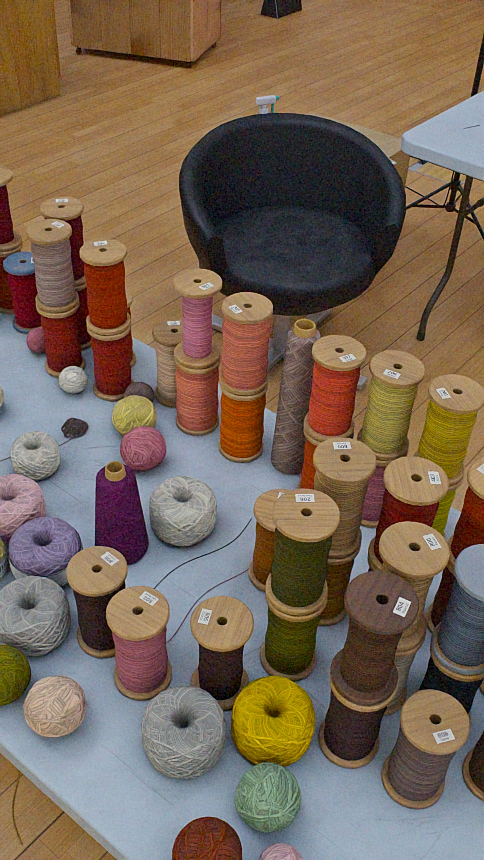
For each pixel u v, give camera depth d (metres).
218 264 2.504
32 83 4.559
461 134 2.625
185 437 1.520
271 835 0.996
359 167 2.686
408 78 5.164
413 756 0.960
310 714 1.042
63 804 1.028
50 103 4.648
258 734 1.017
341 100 4.831
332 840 0.993
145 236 3.553
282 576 1.027
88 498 1.399
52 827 1.710
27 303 1.698
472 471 1.046
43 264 1.476
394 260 3.478
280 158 2.757
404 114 4.706
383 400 1.208
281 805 0.959
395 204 2.547
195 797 1.027
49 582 1.176
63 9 6.036
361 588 0.904
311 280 2.489
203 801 1.024
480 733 1.104
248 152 2.712
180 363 1.432
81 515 1.370
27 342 1.667
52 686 1.054
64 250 1.473
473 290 3.326
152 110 4.614
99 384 1.579
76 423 1.509
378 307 3.207
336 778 1.052
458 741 0.934
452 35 5.892
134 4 4.962
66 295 1.529
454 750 0.931
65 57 5.239
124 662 1.082
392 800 1.032
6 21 4.256
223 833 0.928
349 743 1.031
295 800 0.975
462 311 3.209
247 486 1.433
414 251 3.540
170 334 1.499
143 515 1.285
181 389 1.468
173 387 1.553
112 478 1.202
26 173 3.973
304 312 2.555
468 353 3.005
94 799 1.020
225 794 1.032
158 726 1.017
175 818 1.007
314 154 2.743
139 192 3.859
